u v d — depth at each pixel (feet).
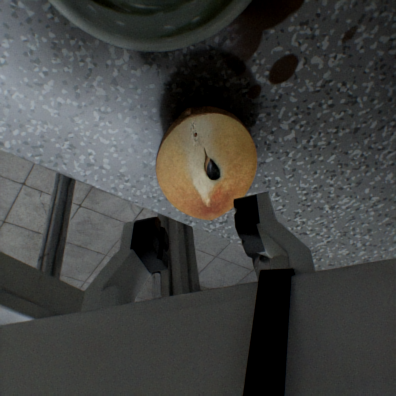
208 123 0.664
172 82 0.704
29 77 0.675
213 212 0.802
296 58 0.693
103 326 0.453
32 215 4.959
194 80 0.705
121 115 0.738
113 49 0.657
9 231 5.105
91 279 5.895
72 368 0.431
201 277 6.098
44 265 3.010
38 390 0.428
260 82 0.719
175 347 0.409
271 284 0.417
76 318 0.474
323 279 0.407
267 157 0.833
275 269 0.435
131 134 0.767
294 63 0.699
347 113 0.779
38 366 0.446
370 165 0.872
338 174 0.882
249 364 0.353
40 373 0.440
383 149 0.846
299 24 0.656
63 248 3.223
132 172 0.828
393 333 0.353
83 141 0.768
